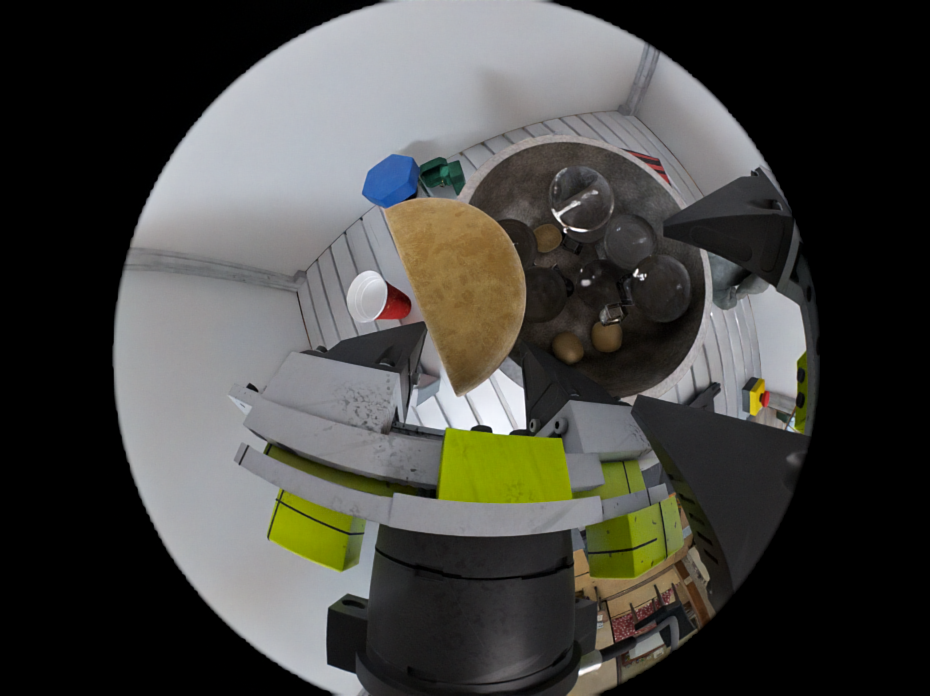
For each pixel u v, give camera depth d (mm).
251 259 289
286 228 297
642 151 246
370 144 240
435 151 319
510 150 161
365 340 82
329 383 54
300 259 401
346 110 153
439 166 322
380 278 301
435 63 123
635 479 57
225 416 197
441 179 351
